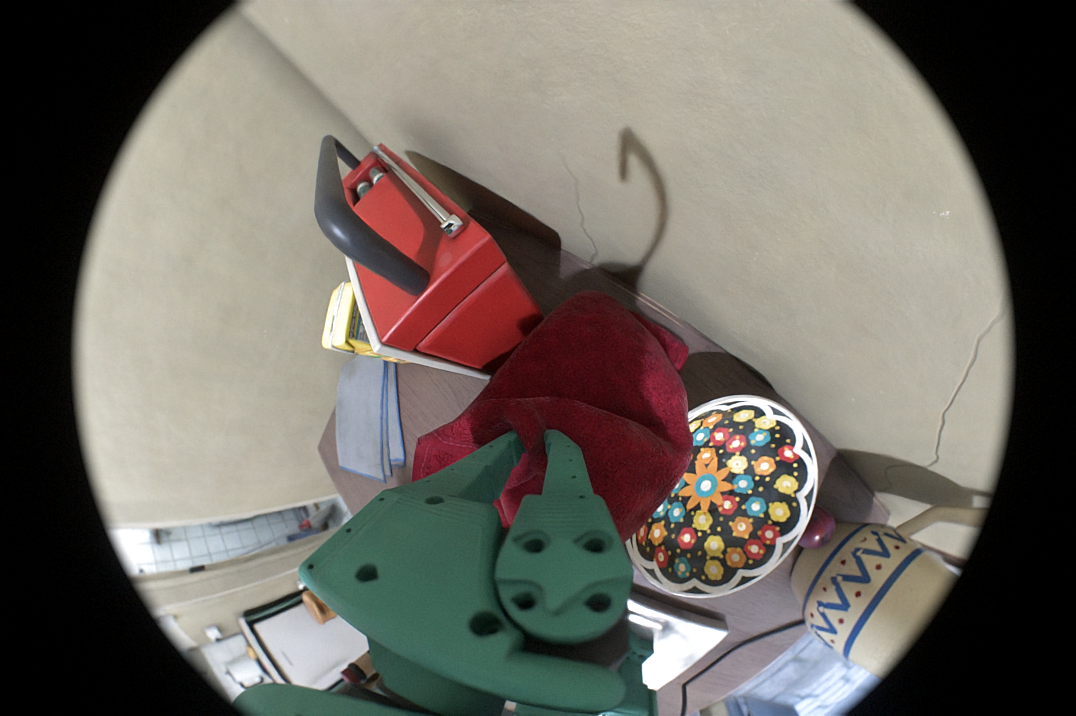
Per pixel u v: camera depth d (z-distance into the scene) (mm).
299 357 345
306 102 124
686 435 110
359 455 245
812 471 96
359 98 129
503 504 121
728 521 135
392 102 125
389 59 74
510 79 75
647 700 61
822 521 89
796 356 109
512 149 132
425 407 237
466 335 127
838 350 76
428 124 143
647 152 81
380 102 129
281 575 463
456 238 89
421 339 104
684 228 108
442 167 213
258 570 379
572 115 83
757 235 76
